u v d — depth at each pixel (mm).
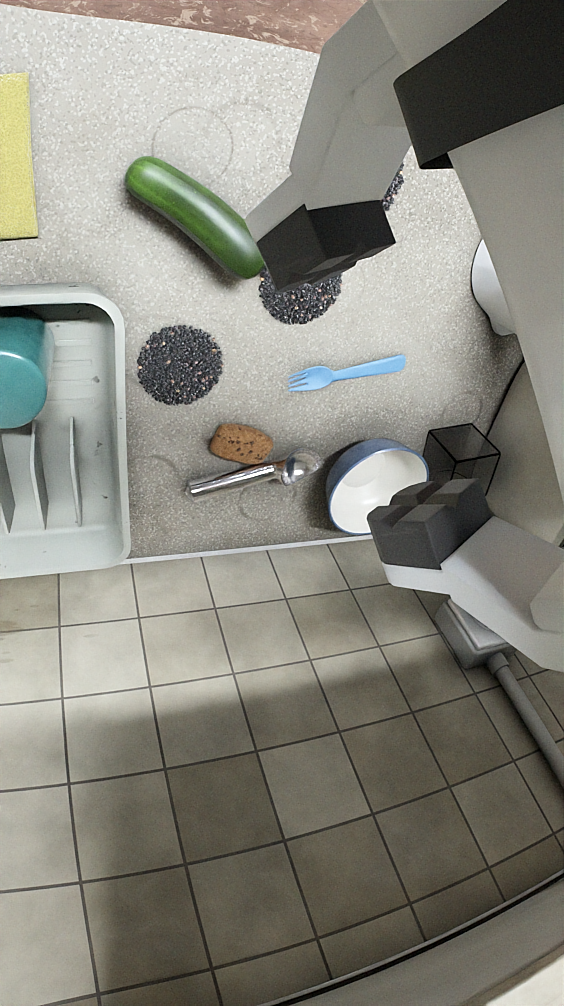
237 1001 340
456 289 575
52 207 397
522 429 683
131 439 582
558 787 538
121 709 540
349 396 636
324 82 56
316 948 385
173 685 575
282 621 674
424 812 502
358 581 753
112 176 396
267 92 383
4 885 375
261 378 582
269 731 552
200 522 701
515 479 705
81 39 312
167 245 453
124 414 481
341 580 749
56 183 384
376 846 468
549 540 662
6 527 513
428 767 544
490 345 647
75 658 576
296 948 383
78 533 624
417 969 288
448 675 648
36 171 372
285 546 781
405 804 507
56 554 596
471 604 84
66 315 455
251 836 460
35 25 295
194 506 679
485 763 556
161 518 675
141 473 618
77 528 625
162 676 581
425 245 527
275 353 566
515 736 588
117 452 511
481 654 638
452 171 475
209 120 387
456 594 86
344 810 494
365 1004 226
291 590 718
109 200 409
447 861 462
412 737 572
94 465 575
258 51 356
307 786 509
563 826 499
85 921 370
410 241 519
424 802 511
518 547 88
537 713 618
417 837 480
